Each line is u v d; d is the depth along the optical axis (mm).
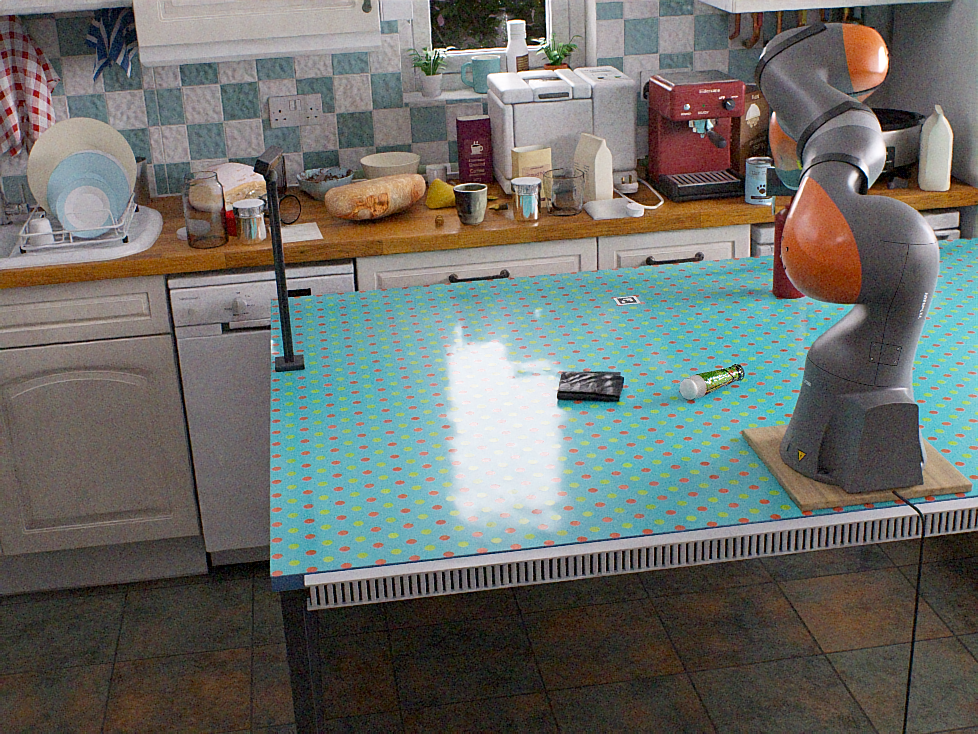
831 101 2211
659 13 3755
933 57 3634
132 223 3430
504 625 3293
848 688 2993
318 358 2808
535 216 3316
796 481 2169
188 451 3394
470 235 3262
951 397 2487
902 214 2048
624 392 2574
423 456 2348
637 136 3873
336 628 3311
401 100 3729
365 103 3716
